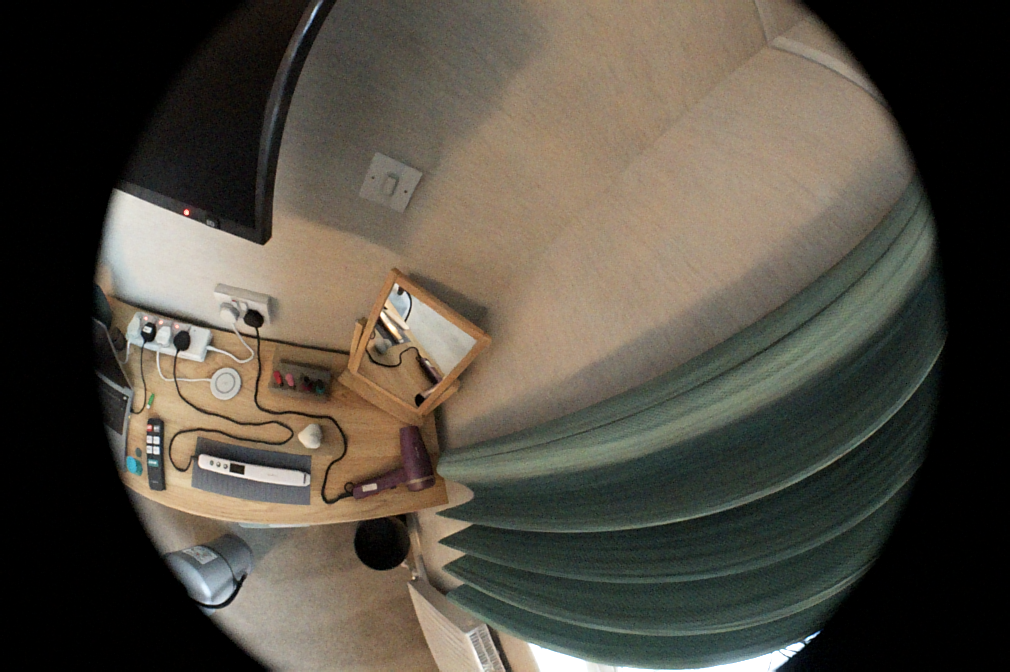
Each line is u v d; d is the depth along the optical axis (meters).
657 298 0.318
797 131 0.139
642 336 0.326
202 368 0.260
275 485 0.283
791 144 0.153
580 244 0.453
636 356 0.327
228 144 0.064
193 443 0.173
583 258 0.441
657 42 0.180
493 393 0.569
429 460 0.537
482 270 0.536
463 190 0.362
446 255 0.469
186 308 0.242
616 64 0.219
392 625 0.458
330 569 0.503
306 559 0.464
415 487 0.468
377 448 0.517
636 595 0.134
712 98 0.246
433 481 0.504
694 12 0.116
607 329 0.375
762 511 0.108
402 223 0.374
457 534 0.392
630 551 0.168
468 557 0.363
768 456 0.116
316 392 0.469
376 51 0.145
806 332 0.097
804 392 0.125
